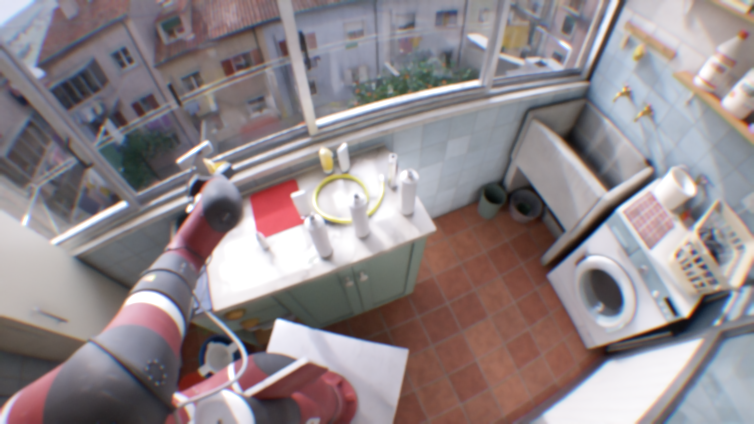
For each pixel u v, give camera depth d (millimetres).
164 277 334
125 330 199
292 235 1045
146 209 1020
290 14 712
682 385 563
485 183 1943
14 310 541
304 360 345
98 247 984
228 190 533
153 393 173
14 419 109
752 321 506
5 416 110
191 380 1439
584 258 1331
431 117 1223
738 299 722
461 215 2059
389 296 1614
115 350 171
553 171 1404
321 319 1503
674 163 1051
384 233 1034
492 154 1678
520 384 1422
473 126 1396
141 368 177
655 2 805
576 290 1429
